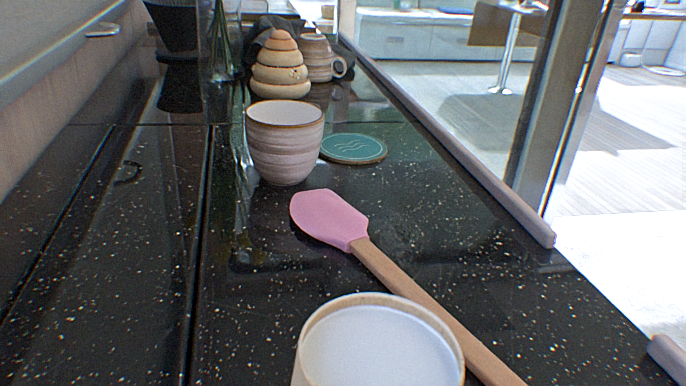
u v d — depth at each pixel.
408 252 0.422
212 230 0.434
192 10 0.919
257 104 0.519
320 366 0.173
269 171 0.496
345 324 0.192
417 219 0.473
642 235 2.124
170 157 0.564
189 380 0.292
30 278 0.362
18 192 0.472
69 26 0.600
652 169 2.792
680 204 2.418
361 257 0.398
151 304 0.345
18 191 0.474
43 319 0.326
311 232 0.424
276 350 0.314
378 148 0.614
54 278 0.364
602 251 1.993
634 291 1.770
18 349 0.303
